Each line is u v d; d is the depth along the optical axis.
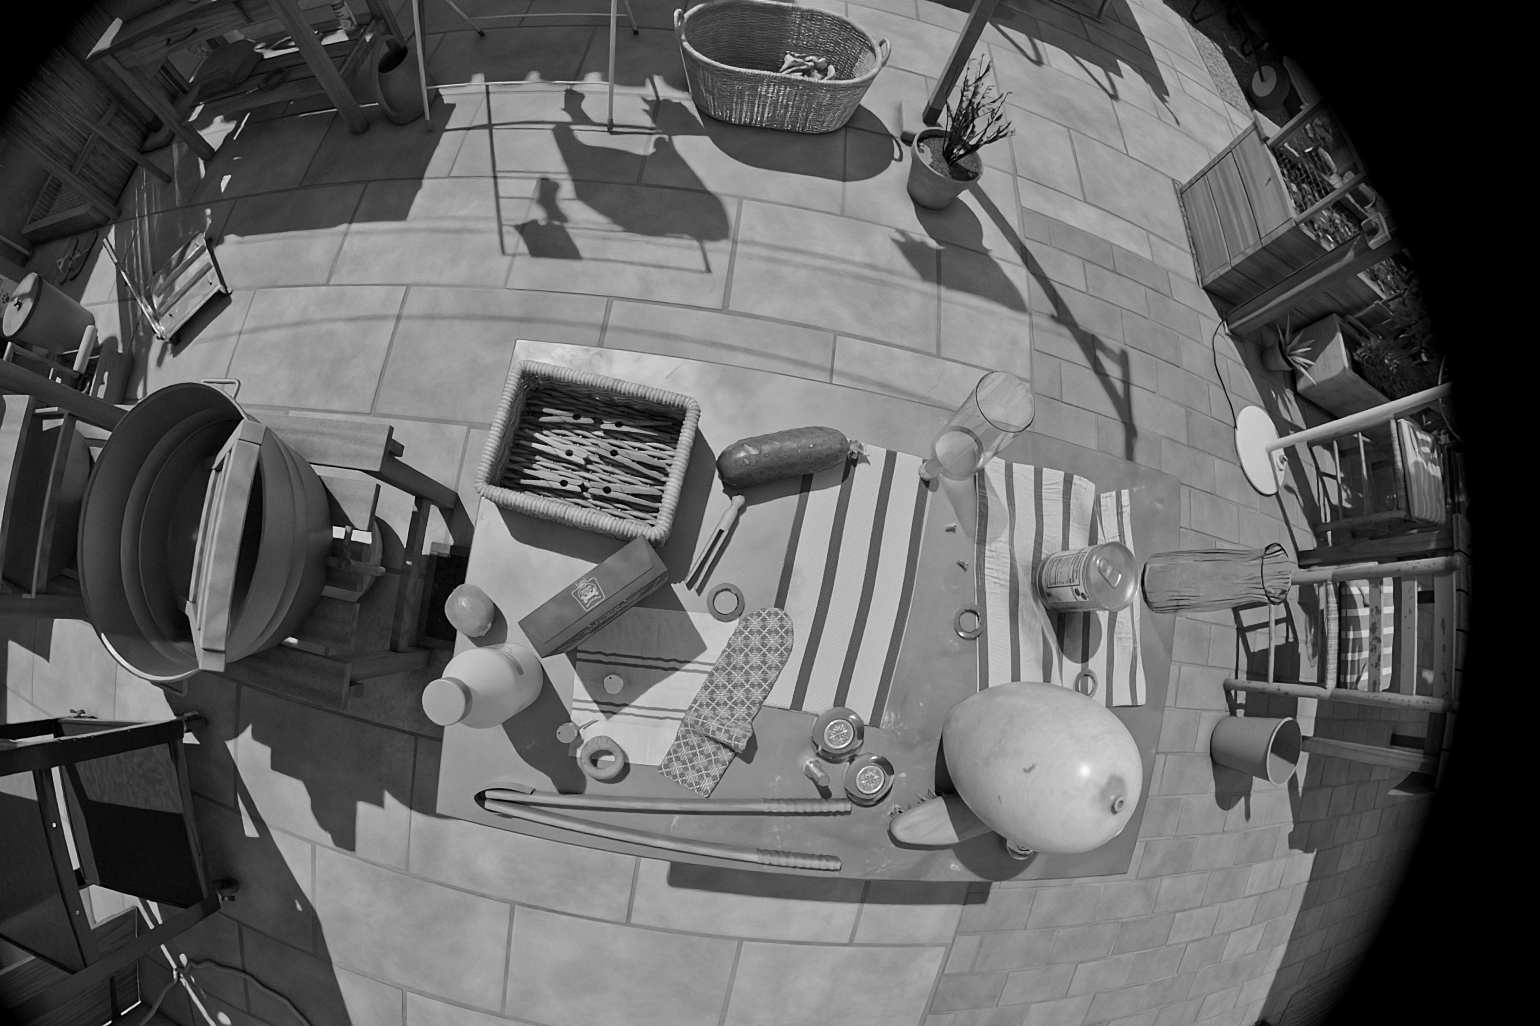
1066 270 1.523
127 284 1.366
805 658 0.625
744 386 0.651
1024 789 0.390
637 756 0.617
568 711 0.625
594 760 0.620
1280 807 1.362
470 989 1.369
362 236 1.553
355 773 1.423
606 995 1.367
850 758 0.617
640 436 0.637
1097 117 1.590
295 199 1.575
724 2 1.338
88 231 1.612
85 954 0.731
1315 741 1.221
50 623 1.465
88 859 1.206
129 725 1.238
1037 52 1.621
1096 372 1.497
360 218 1.560
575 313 1.516
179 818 1.223
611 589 0.504
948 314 1.510
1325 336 1.271
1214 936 1.329
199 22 0.931
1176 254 1.534
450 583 1.455
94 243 1.601
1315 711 1.387
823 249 1.528
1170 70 1.638
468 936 1.383
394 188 1.567
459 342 1.515
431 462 1.488
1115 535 0.632
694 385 0.652
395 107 1.501
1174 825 1.375
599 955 1.378
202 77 1.293
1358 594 0.918
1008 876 0.601
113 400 1.475
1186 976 1.316
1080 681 0.618
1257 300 1.326
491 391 1.501
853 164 1.555
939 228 1.534
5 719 1.436
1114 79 1.616
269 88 1.355
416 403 1.503
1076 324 1.509
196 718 1.422
